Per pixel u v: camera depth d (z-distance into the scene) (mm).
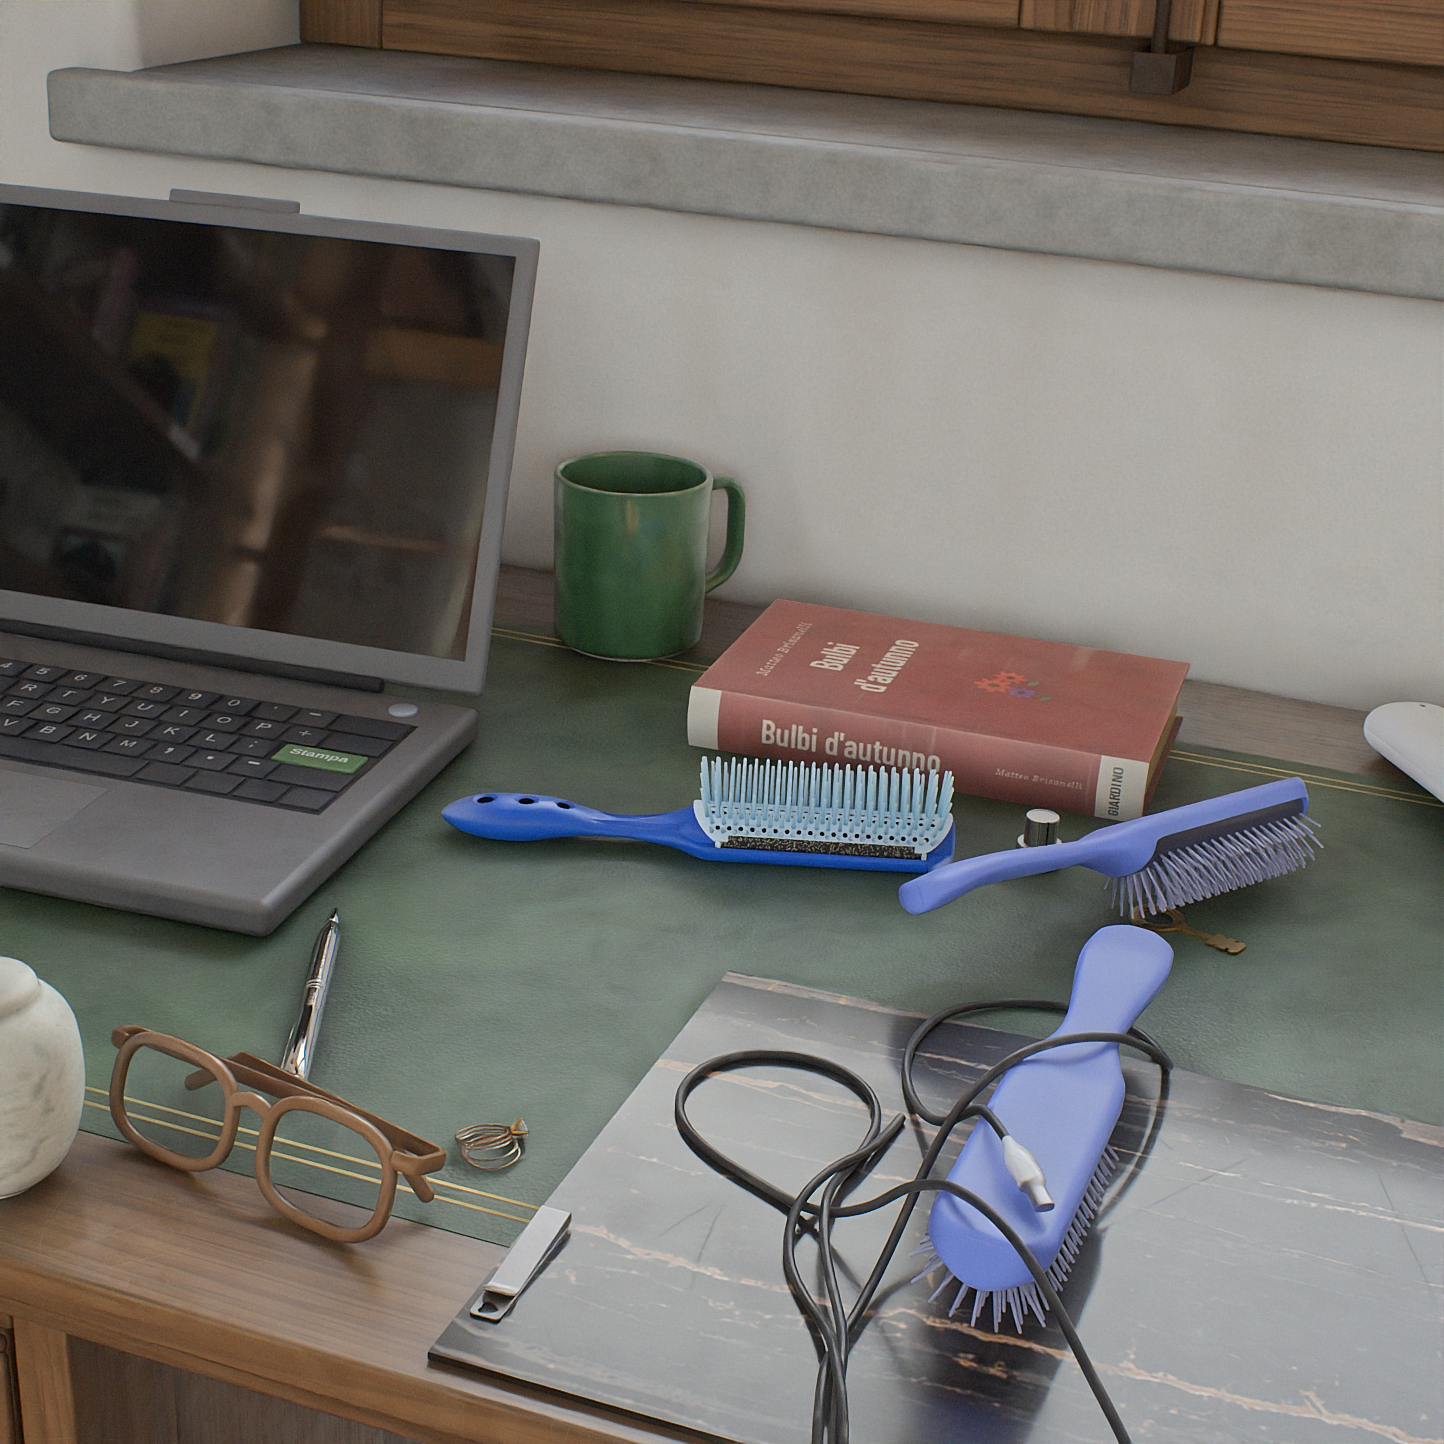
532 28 1440
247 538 1105
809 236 1221
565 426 1312
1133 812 1035
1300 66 1288
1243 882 960
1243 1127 799
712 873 971
